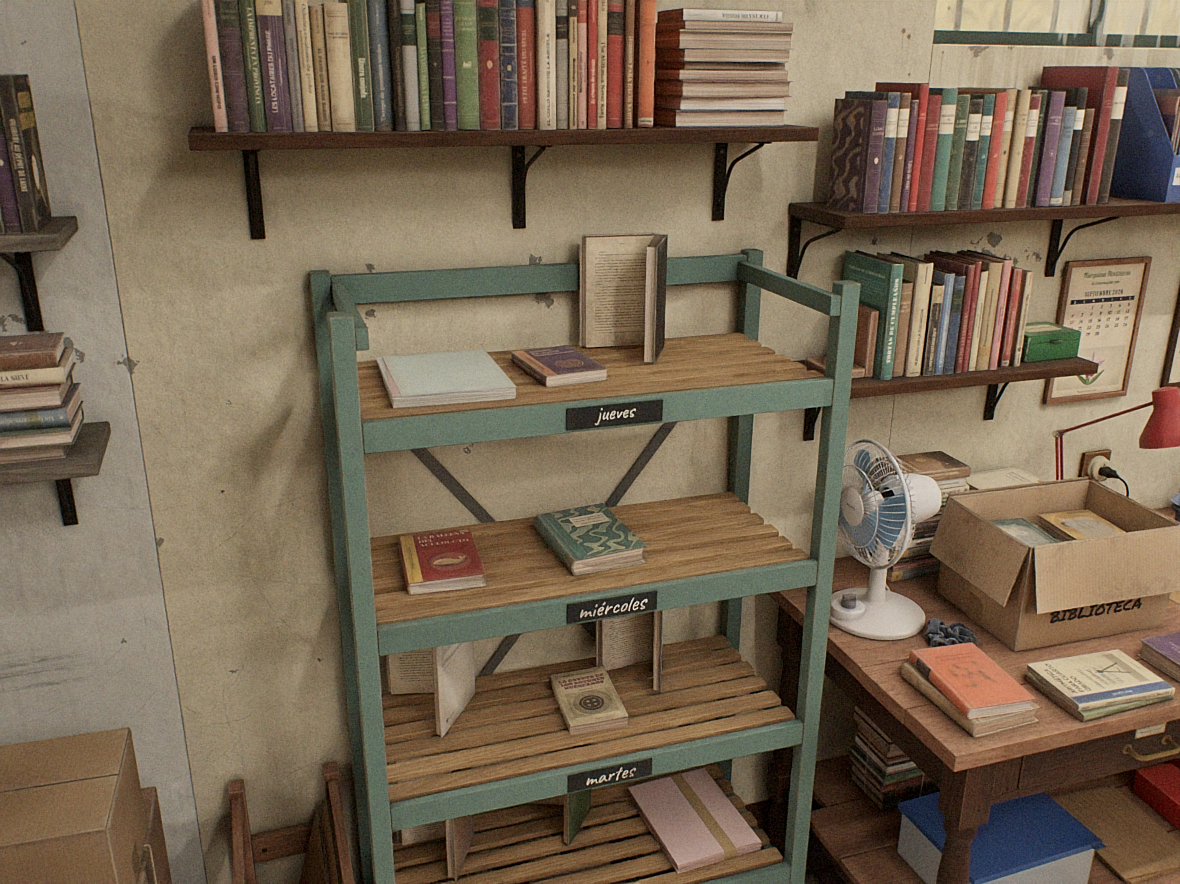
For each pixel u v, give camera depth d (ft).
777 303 7.546
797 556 6.784
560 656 7.931
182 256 6.151
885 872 7.706
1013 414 8.602
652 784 8.284
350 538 5.613
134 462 6.446
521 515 7.433
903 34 7.181
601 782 6.710
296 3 5.312
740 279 7.194
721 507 7.537
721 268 7.176
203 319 6.304
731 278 7.226
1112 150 7.270
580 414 5.811
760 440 7.882
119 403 6.305
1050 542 7.337
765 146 7.120
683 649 8.023
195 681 7.043
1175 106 7.351
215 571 6.839
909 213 6.796
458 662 7.067
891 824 8.199
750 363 6.661
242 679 7.149
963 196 6.954
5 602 6.469
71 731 6.876
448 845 7.309
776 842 8.977
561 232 6.851
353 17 5.413
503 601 6.180
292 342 6.520
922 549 8.080
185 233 6.116
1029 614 7.028
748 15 6.196
